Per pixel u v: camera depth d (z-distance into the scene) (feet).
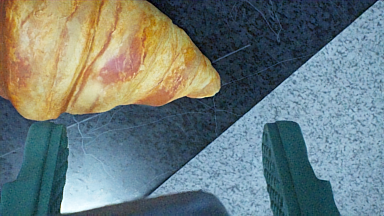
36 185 0.687
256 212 2.501
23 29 0.910
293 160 0.734
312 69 2.214
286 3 1.049
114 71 0.970
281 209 0.703
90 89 0.985
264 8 1.052
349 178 2.441
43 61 0.925
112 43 0.967
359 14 1.065
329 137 2.349
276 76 1.113
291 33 1.075
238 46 1.083
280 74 1.111
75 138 1.157
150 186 1.213
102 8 0.954
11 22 0.913
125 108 1.132
